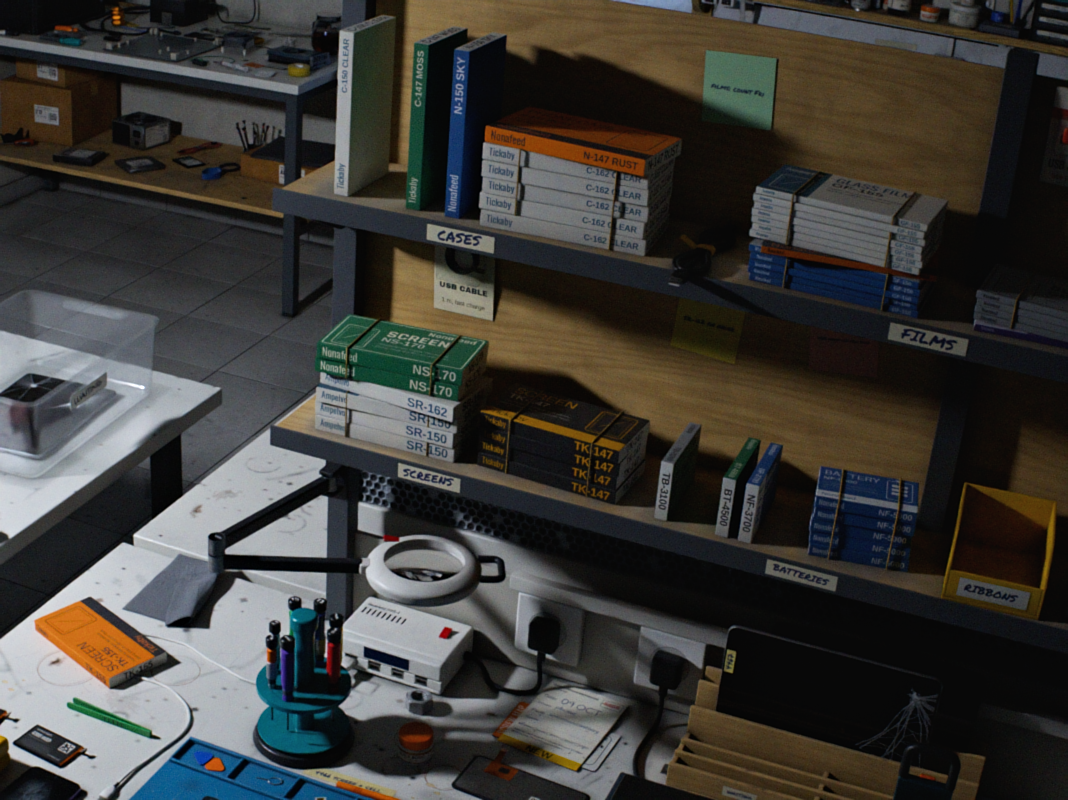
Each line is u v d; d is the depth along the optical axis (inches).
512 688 76.86
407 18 67.64
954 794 68.57
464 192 64.15
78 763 68.72
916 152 61.74
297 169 186.38
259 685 70.09
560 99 66.48
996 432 64.84
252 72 184.33
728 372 68.37
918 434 66.17
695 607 75.16
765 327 66.95
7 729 70.33
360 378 68.81
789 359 67.09
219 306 195.65
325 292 202.43
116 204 227.01
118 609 80.00
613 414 68.61
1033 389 63.55
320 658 71.54
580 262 61.71
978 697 68.25
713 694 72.45
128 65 187.67
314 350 185.91
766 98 63.15
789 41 61.95
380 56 65.60
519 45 66.23
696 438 67.67
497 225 63.51
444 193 66.82
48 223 217.90
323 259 212.97
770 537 65.14
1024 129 58.94
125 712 72.39
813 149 63.26
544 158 61.88
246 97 214.49
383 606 79.19
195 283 201.84
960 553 64.78
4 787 66.70
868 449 67.28
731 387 68.59
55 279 199.60
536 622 75.33
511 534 77.71
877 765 69.48
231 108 216.03
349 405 69.49
